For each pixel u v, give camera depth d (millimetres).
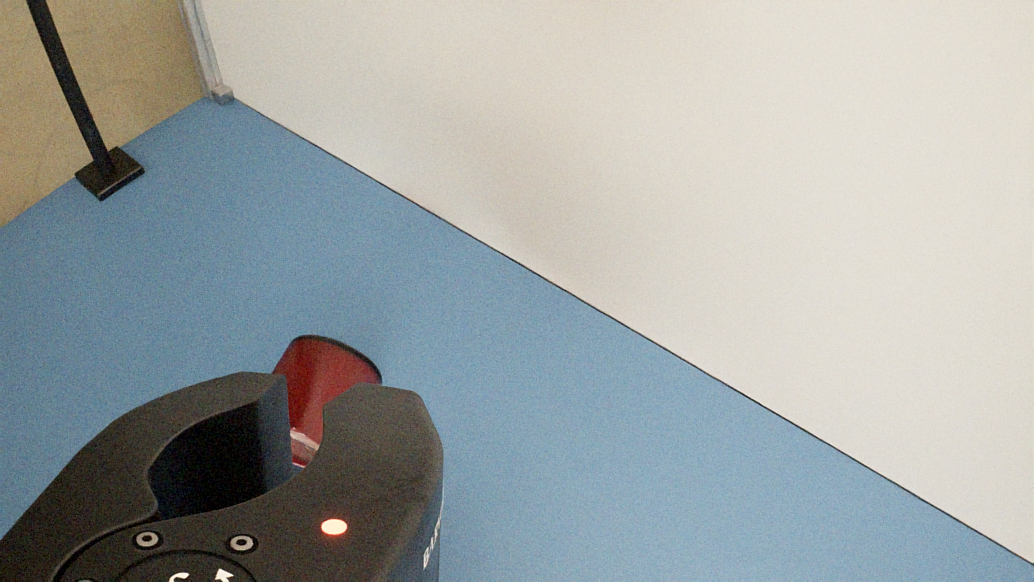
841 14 340
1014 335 388
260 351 618
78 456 131
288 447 204
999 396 422
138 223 711
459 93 578
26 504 509
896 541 512
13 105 1159
